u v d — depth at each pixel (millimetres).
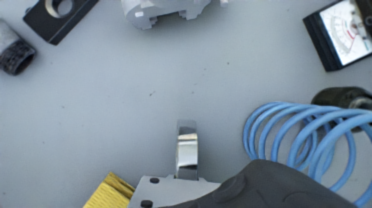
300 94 278
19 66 262
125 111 274
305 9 274
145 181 160
